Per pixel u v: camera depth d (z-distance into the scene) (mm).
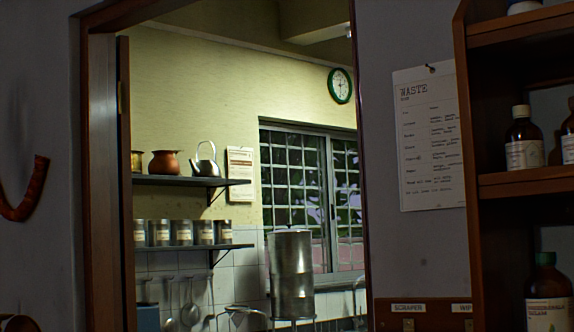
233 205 4428
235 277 4373
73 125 2270
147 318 3090
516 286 1226
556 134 1279
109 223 2274
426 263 1436
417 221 1454
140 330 3057
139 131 3980
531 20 1111
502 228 1208
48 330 2285
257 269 4513
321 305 4907
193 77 4303
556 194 1129
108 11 2222
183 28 4267
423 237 1444
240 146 4522
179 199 4132
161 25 4149
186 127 4225
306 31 4759
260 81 4712
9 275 2456
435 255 1424
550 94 1289
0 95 2553
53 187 2297
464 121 1174
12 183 2467
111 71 2352
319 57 5173
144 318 3079
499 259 1190
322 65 5188
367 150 1539
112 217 2298
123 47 2394
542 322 1104
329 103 5199
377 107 1528
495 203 1199
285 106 4860
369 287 1568
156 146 4054
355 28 1624
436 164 1426
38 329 2306
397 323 1446
